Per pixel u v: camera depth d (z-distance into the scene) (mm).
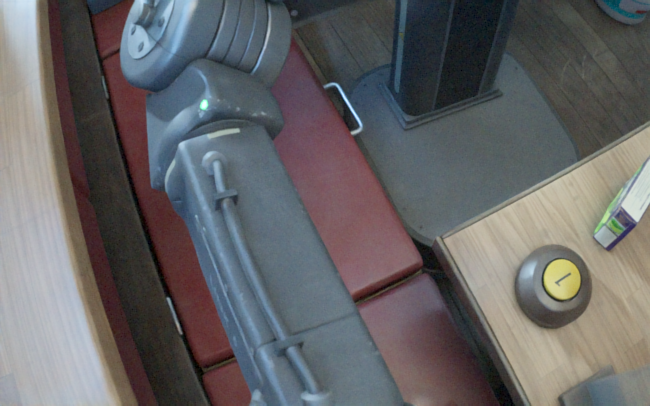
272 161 278
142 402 570
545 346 448
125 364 580
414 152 1047
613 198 503
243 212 256
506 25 880
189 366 726
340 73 1439
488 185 1010
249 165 274
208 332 742
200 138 278
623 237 444
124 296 773
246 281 235
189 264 785
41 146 304
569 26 1493
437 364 707
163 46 292
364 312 744
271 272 240
